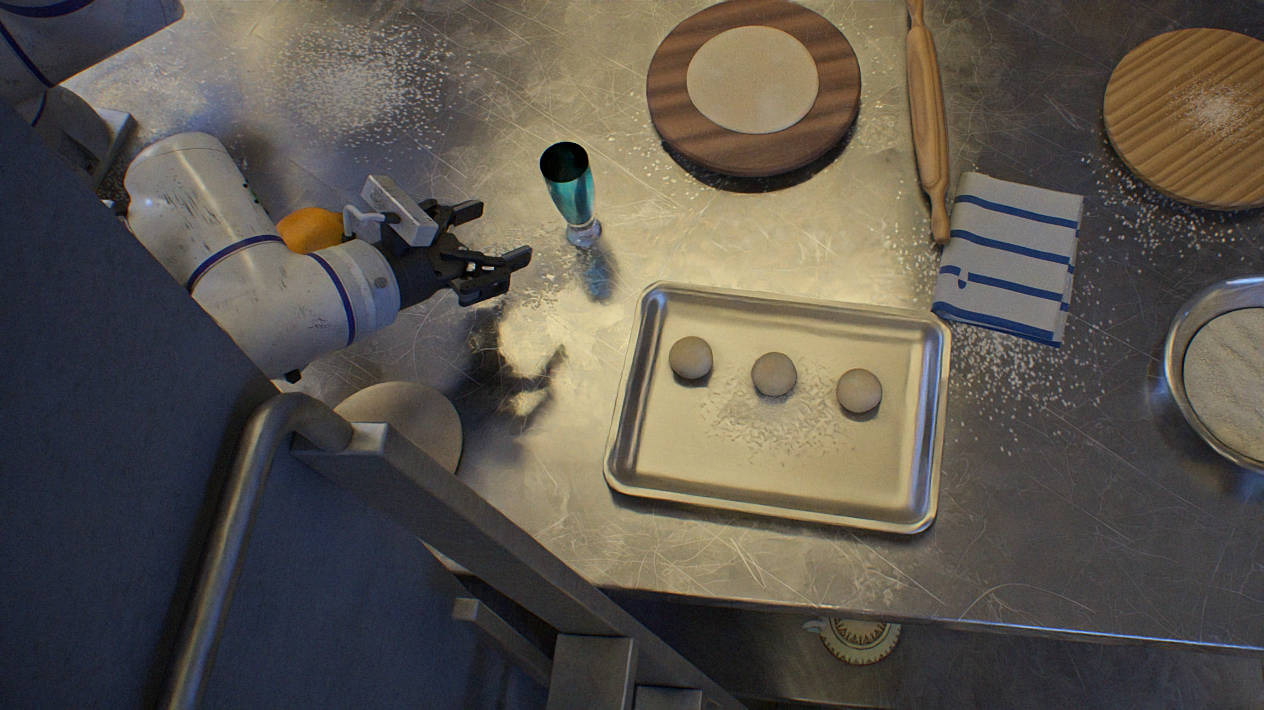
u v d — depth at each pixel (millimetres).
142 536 592
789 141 1478
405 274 1229
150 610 604
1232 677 1800
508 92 1577
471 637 1168
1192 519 1274
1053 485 1299
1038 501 1292
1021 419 1335
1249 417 1315
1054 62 1554
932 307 1391
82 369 536
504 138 1544
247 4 1669
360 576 876
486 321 1425
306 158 1546
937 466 1292
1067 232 1430
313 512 788
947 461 1317
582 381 1383
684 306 1412
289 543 756
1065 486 1298
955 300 1392
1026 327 1377
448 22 1636
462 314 1431
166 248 1142
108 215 547
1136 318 1383
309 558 787
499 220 1488
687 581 1272
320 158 1545
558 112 1558
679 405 1360
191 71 1620
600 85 1574
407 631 985
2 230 479
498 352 1406
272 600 738
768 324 1401
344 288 1174
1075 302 1397
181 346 615
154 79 1618
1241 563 1251
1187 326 1348
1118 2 1593
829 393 1358
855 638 1787
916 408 1343
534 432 1358
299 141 1558
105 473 558
